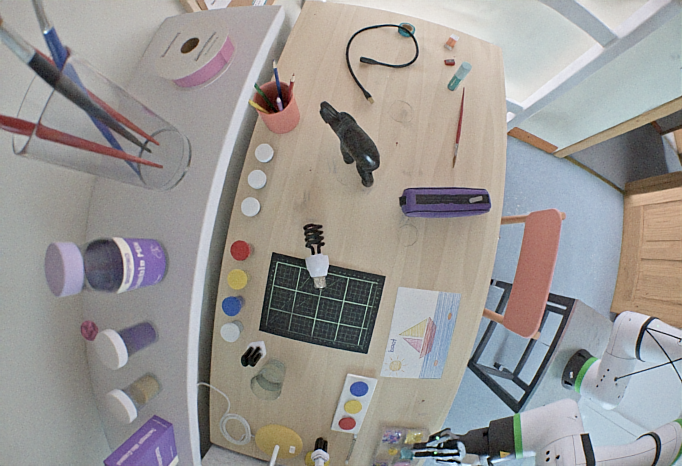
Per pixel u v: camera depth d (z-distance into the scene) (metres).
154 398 0.194
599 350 0.591
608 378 0.392
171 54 0.180
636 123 0.581
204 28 0.181
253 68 0.210
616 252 1.243
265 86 0.461
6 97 0.053
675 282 0.628
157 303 0.198
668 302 0.659
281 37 0.605
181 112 0.205
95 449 0.157
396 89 0.554
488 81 0.557
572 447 0.196
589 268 1.239
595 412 0.798
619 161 1.270
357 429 0.517
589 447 0.175
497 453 0.308
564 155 1.201
